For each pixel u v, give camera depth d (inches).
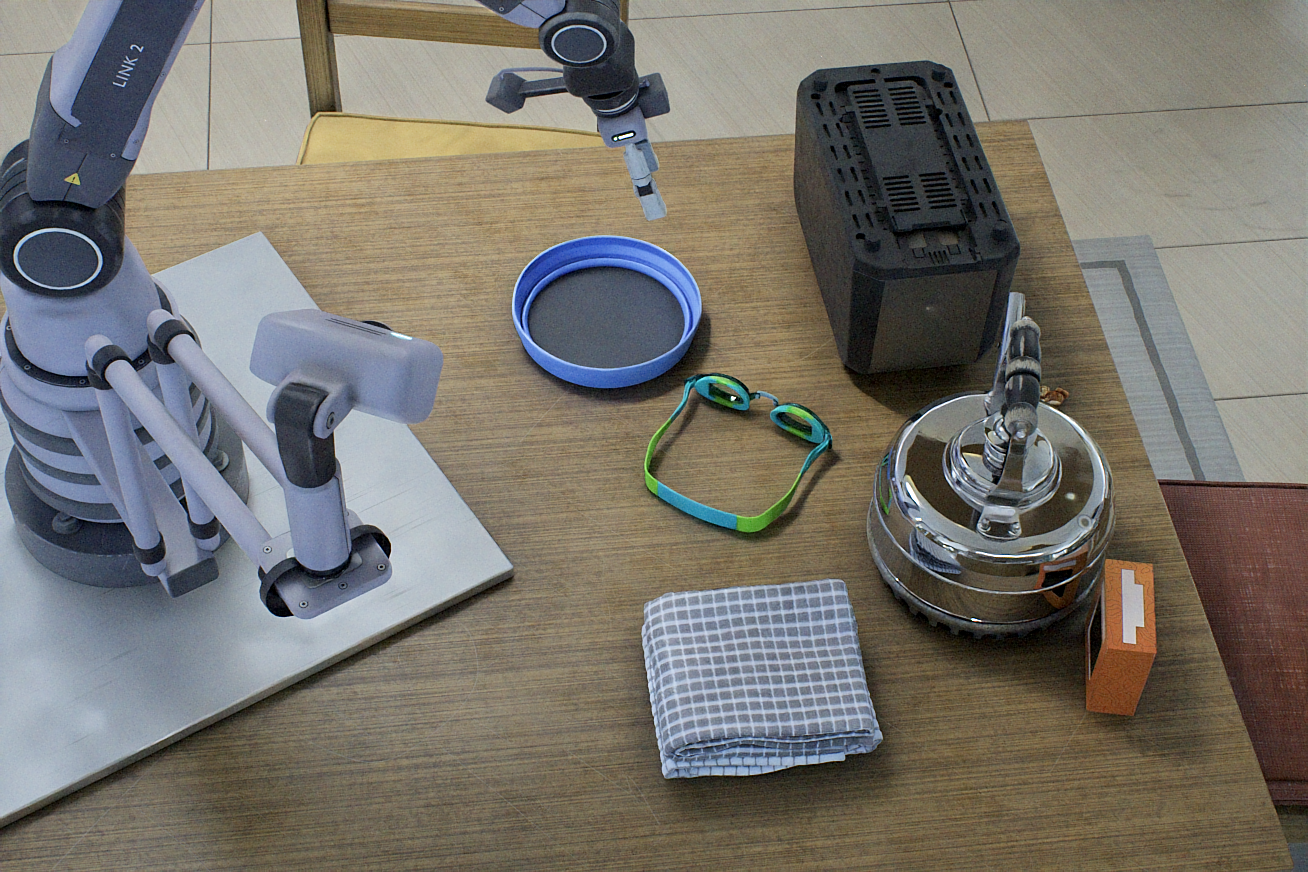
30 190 60.82
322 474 45.29
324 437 44.25
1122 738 68.77
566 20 58.78
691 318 80.11
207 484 50.49
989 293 75.12
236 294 80.04
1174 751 68.50
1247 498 89.49
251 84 134.39
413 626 70.98
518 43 101.27
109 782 66.78
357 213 83.95
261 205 84.12
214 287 80.25
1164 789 67.56
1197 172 131.16
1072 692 69.90
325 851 65.37
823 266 79.60
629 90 62.15
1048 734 68.80
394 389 44.63
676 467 75.79
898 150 77.13
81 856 65.06
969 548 68.03
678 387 78.31
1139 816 66.89
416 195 84.71
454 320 80.26
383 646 70.43
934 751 68.27
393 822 66.10
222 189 84.67
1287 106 135.50
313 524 46.25
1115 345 121.03
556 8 58.62
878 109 78.60
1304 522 88.65
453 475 75.30
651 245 81.29
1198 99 135.69
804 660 67.53
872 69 80.35
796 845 65.91
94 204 61.38
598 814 66.46
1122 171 131.04
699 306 79.19
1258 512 88.94
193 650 69.41
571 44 59.41
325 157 101.86
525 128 103.84
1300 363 120.75
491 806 66.55
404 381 44.70
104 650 69.32
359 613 70.54
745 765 66.78
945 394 78.41
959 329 76.45
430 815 66.29
